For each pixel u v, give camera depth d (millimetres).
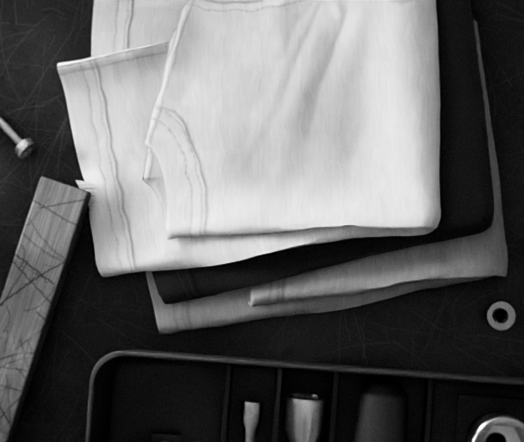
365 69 558
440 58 560
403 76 550
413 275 560
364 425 553
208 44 568
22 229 583
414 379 573
